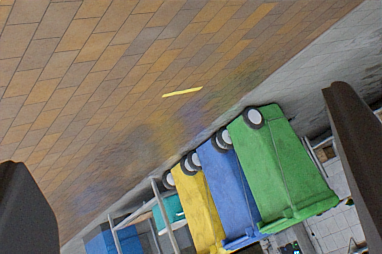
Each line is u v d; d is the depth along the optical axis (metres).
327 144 7.049
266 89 3.981
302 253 7.688
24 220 0.062
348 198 6.995
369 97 6.240
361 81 5.163
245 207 4.341
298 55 3.496
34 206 0.064
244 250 11.082
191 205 4.962
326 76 4.379
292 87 4.258
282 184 3.967
